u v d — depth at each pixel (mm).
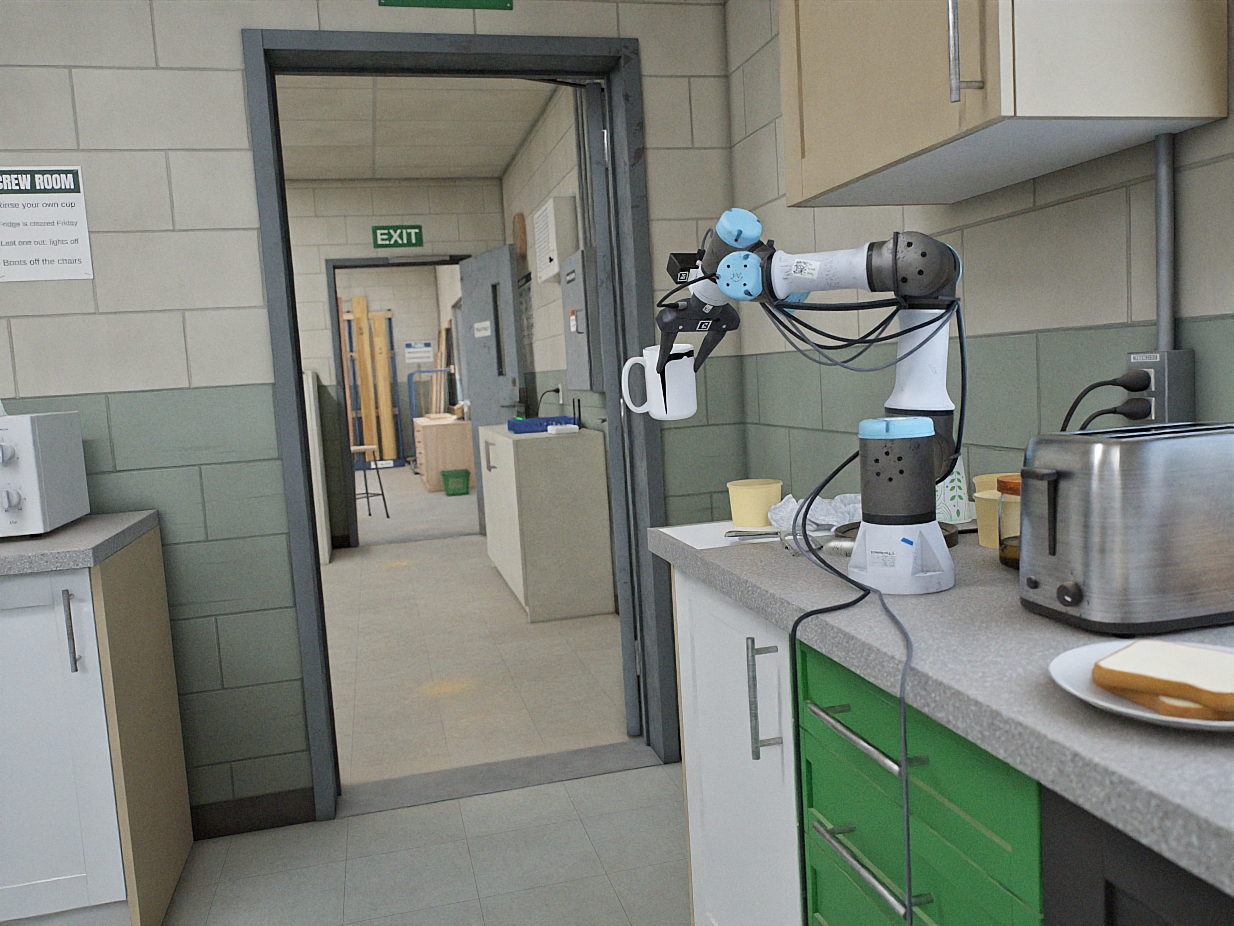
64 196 2420
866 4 1437
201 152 2492
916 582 1149
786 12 1678
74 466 2327
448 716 3466
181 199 2488
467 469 10350
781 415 2655
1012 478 1258
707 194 2838
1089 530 939
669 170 2804
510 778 2889
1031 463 1017
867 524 1193
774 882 1411
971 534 1503
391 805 2754
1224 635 924
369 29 2570
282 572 2621
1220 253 1258
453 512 8804
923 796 970
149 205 2471
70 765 1996
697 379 2875
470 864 2400
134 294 2478
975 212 1748
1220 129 1243
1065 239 1532
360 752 3177
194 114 2481
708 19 2799
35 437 2080
